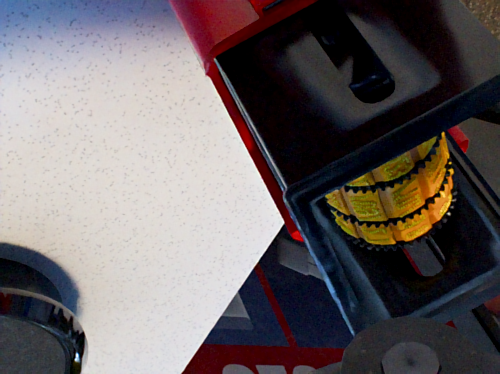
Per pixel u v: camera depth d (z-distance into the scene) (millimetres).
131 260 254
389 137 107
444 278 148
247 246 269
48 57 195
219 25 127
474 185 156
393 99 112
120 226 243
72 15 190
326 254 120
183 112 221
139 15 196
